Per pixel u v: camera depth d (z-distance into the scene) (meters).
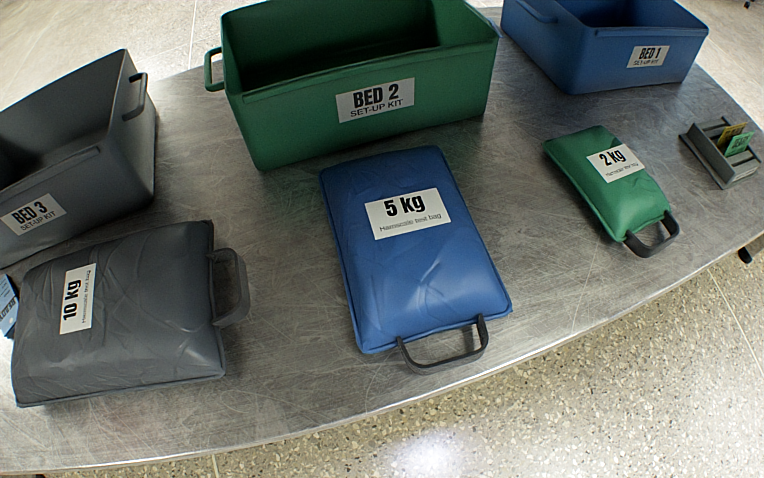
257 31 0.655
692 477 0.514
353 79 0.503
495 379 0.669
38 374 0.357
